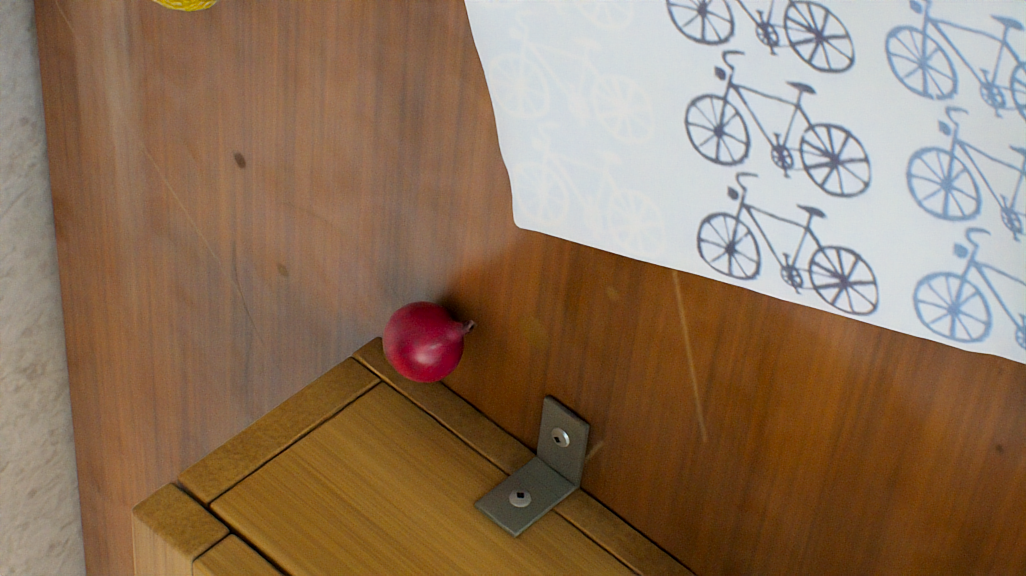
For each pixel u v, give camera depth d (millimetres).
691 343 606
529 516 667
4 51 770
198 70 709
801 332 573
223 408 815
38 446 915
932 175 492
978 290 498
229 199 736
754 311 581
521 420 683
